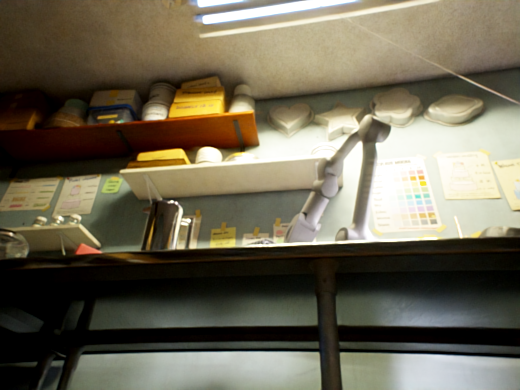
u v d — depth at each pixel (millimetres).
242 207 2076
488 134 2071
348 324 1364
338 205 1983
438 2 2011
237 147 2320
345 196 2006
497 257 881
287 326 1414
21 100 2471
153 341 1546
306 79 2386
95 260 998
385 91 2372
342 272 981
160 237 1101
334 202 1997
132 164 2065
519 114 2108
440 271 1012
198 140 2288
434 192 1933
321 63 2295
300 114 2315
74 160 2491
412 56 2244
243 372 1616
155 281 1147
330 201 2004
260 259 928
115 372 1708
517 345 1341
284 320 1365
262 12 1916
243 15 1932
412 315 1263
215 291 1189
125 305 1310
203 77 2408
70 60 2371
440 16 2066
